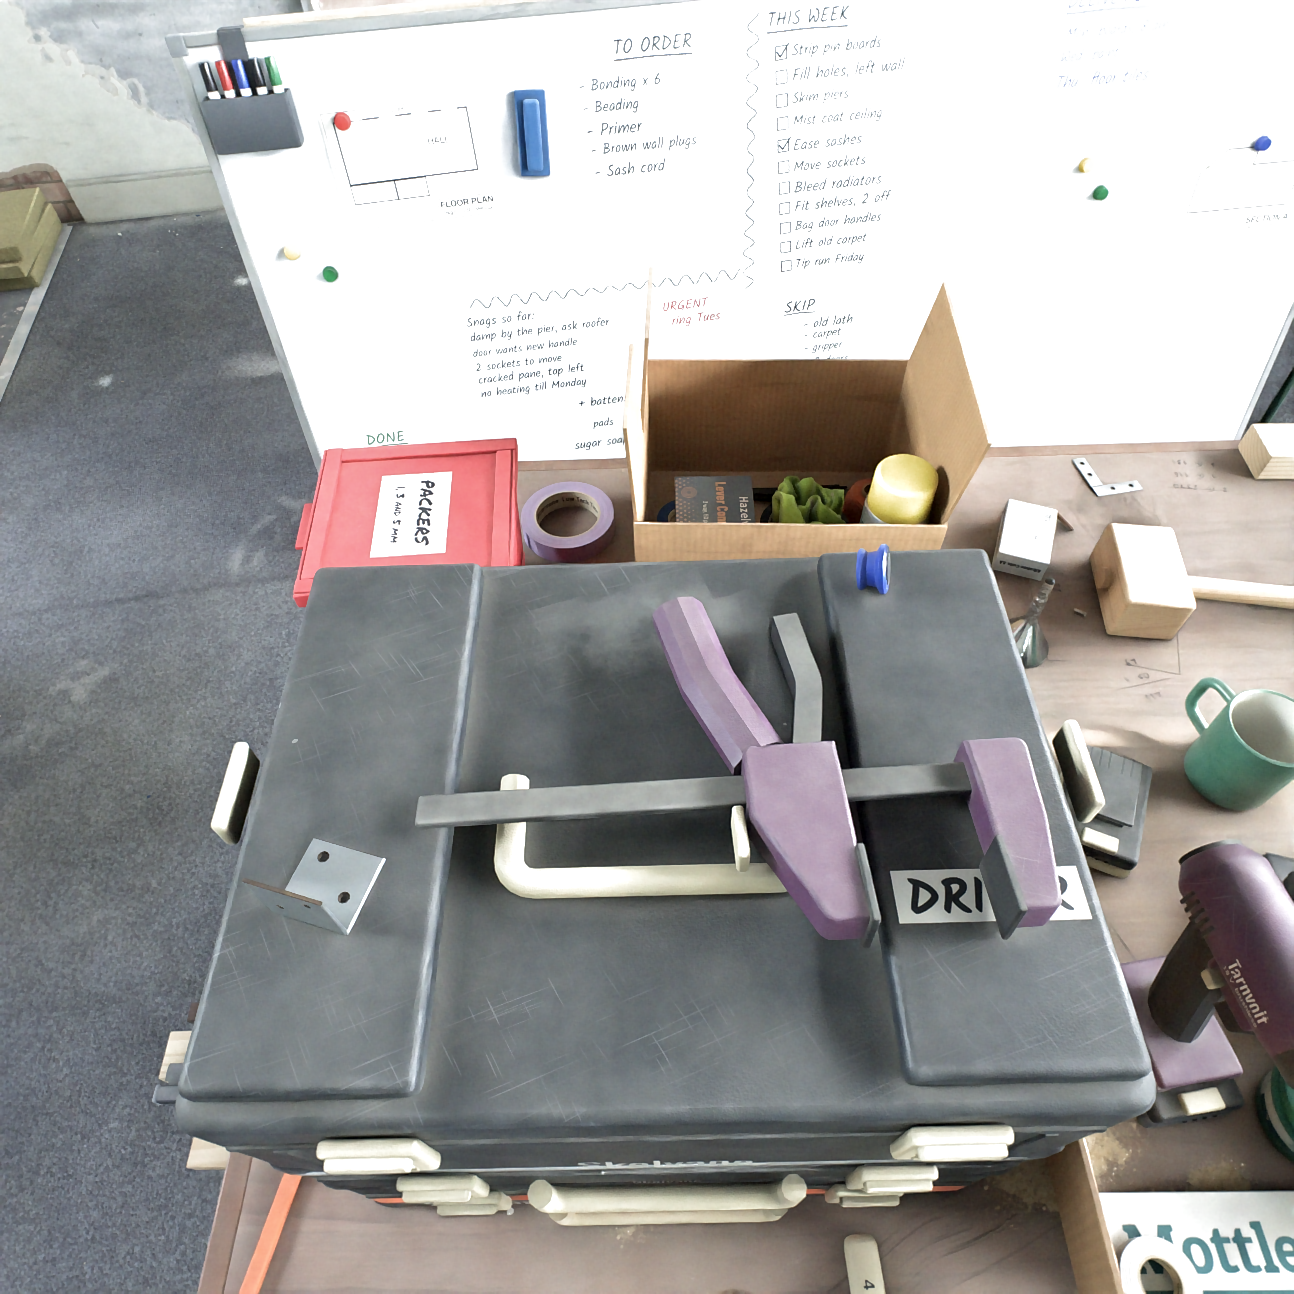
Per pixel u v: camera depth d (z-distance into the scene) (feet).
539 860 1.511
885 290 6.660
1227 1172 2.222
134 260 10.663
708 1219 2.101
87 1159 5.068
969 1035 1.279
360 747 1.585
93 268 10.581
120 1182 4.997
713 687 1.564
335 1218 2.212
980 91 5.859
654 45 5.409
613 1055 1.327
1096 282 6.878
